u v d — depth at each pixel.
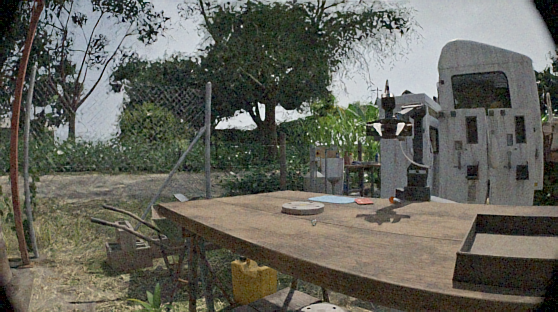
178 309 1.449
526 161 1.419
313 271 0.380
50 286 1.307
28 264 1.474
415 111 1.013
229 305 1.559
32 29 1.448
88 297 1.344
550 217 0.294
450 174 1.896
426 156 1.922
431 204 0.783
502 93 3.898
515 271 0.194
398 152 2.110
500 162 1.608
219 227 0.600
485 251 0.315
